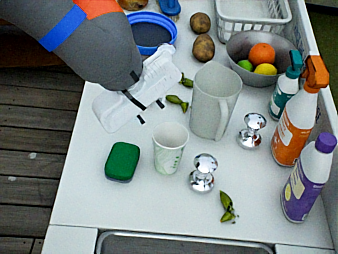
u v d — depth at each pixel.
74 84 2.516
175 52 1.336
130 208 0.959
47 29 0.679
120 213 0.949
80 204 0.955
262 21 1.294
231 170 1.053
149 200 0.976
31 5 0.657
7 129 2.252
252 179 1.040
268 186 1.031
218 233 0.937
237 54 1.312
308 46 1.199
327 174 0.854
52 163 2.134
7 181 2.045
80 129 1.098
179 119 1.150
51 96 2.434
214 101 1.207
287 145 1.020
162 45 1.217
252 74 1.183
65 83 2.514
